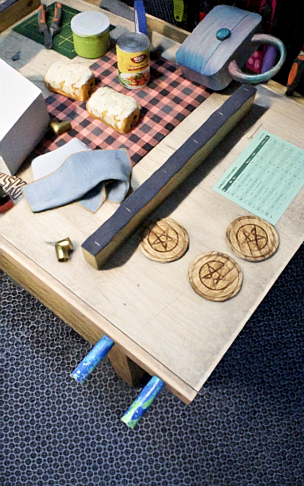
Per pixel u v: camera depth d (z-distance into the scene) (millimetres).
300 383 1455
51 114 918
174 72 978
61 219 794
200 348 676
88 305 715
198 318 700
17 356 1508
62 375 1475
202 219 792
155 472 1325
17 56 1015
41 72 988
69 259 754
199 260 742
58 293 724
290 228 781
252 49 897
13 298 1615
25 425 1394
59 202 798
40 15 1058
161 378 662
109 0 1101
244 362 1486
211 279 724
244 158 859
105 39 974
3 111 767
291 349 1507
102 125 901
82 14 968
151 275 738
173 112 918
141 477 1321
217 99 940
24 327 1558
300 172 840
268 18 1597
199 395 1440
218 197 815
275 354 1514
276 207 801
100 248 689
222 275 728
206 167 850
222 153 867
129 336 686
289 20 1494
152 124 902
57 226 787
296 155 861
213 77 879
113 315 703
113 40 1042
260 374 1472
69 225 788
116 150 860
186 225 786
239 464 1330
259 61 1811
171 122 904
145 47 872
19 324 1564
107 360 1493
